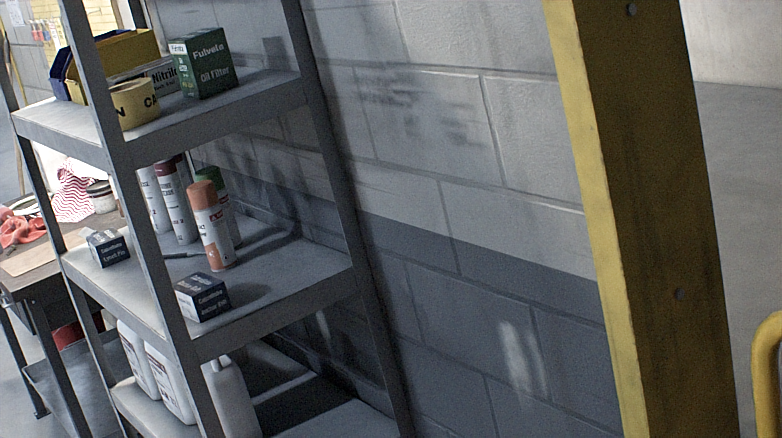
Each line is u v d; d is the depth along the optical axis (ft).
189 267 8.239
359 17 6.294
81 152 7.049
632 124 4.932
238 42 7.974
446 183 6.172
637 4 4.839
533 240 5.629
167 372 8.640
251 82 7.250
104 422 11.792
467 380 6.879
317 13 6.724
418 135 6.235
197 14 8.477
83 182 12.028
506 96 5.347
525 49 5.067
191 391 6.895
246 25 7.731
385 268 7.283
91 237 8.967
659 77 4.981
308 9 6.807
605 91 4.811
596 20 4.720
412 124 6.246
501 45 5.217
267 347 9.952
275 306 7.139
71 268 9.062
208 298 7.109
